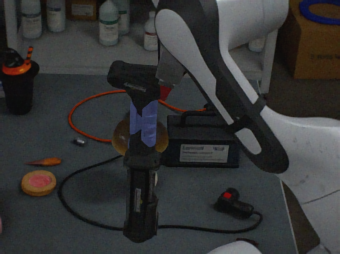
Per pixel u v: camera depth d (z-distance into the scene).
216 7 0.893
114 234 1.594
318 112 3.417
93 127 1.899
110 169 1.768
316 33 3.501
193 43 0.896
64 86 2.044
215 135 1.758
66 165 1.771
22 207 1.646
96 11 3.650
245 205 1.646
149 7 3.810
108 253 1.549
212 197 1.708
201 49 0.896
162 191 1.715
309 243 2.728
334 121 0.940
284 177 0.942
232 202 1.652
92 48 3.448
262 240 1.605
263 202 1.704
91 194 1.693
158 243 1.580
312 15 3.573
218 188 1.735
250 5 0.922
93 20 3.665
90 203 1.669
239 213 1.670
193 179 1.756
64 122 1.910
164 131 1.623
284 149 0.906
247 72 3.371
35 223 1.608
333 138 0.920
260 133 0.902
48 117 1.923
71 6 3.627
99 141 1.854
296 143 0.907
